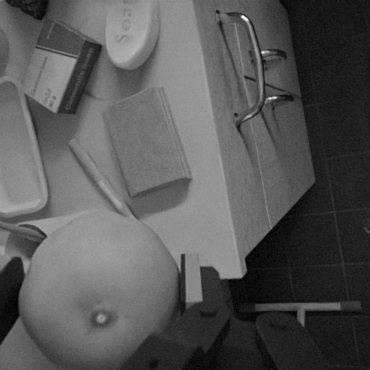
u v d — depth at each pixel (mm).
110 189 474
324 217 1185
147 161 436
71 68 446
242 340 110
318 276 1213
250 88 609
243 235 482
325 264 1201
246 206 508
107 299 132
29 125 497
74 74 451
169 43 431
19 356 572
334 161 1154
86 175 497
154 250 146
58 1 481
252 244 509
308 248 1215
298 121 976
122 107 440
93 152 488
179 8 422
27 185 532
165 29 431
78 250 134
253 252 1286
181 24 423
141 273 137
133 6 413
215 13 502
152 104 425
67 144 502
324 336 1229
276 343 100
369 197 1129
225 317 111
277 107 772
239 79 562
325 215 1183
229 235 431
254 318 1313
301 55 1154
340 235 1173
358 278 1168
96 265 132
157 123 426
